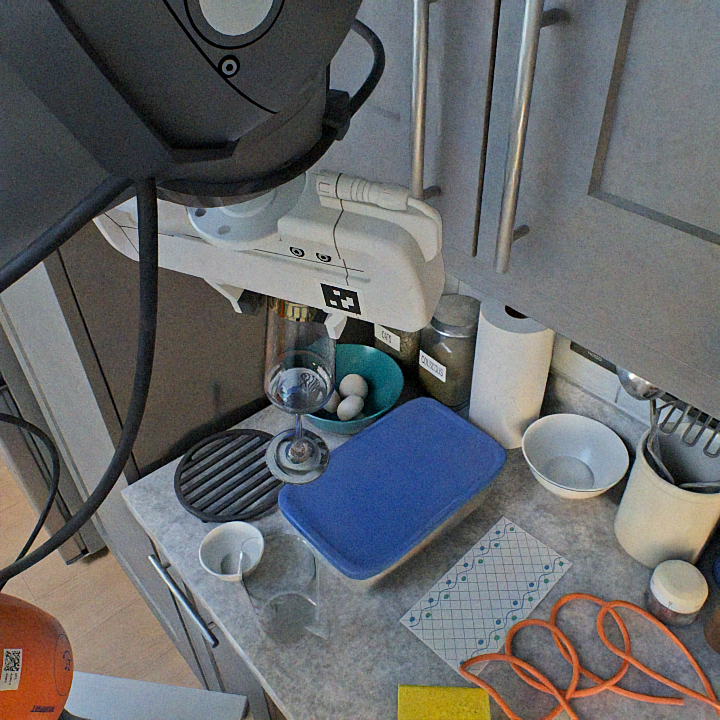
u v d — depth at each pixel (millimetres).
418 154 564
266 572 898
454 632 826
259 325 1067
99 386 922
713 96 402
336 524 873
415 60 517
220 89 182
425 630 829
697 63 400
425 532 860
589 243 508
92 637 1790
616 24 420
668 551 858
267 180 270
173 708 947
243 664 965
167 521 965
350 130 665
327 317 409
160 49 163
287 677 789
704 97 406
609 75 438
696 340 475
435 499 901
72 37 147
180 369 1001
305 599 866
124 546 1557
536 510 966
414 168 572
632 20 417
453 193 595
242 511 976
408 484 921
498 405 1004
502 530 939
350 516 882
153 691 965
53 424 1494
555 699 764
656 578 817
